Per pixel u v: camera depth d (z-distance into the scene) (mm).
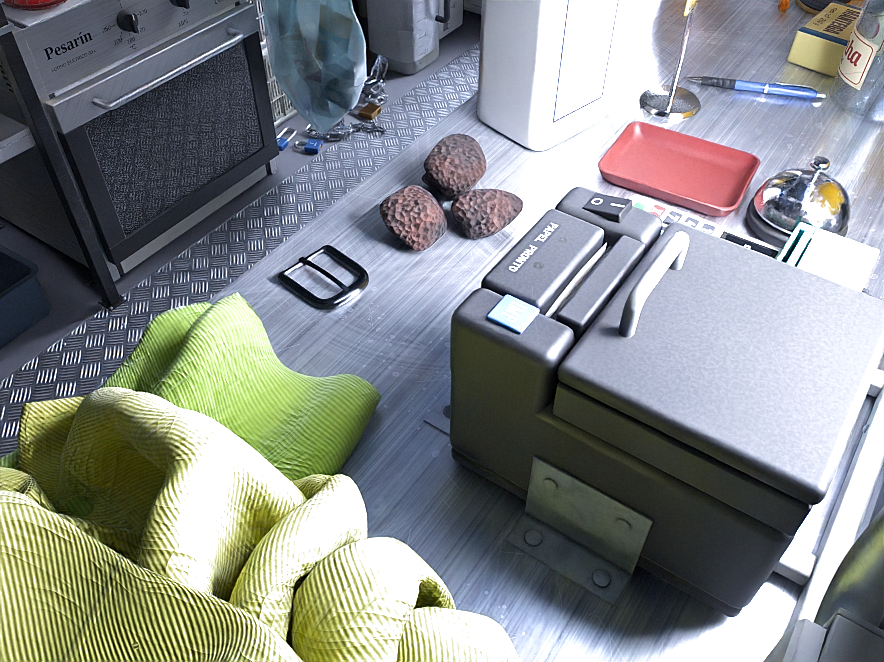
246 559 401
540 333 385
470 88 2578
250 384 511
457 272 617
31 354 1758
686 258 424
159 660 330
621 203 450
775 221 626
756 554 369
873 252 535
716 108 789
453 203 628
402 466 492
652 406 355
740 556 377
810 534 461
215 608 333
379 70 2654
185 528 355
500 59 699
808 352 378
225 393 500
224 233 2055
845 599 298
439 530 461
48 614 349
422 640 340
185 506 360
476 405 430
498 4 668
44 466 480
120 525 439
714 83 812
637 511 402
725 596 404
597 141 746
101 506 445
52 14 1481
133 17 1586
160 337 556
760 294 405
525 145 731
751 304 400
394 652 326
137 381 533
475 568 445
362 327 575
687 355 376
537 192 690
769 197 631
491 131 757
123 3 1589
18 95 1466
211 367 492
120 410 410
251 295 597
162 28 1692
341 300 587
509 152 732
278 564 351
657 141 738
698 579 409
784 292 406
